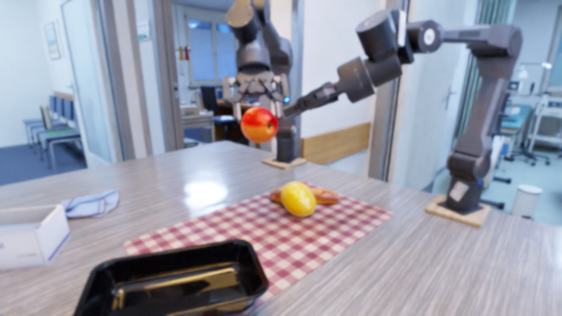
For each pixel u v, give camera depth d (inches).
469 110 142.01
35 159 161.54
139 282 19.23
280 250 23.62
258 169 43.18
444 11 80.53
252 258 19.33
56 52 161.33
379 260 22.52
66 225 24.41
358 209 30.78
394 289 19.46
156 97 89.90
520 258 22.67
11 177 133.74
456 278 20.48
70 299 18.16
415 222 28.27
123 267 18.92
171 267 19.89
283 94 24.79
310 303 18.26
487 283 19.96
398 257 22.88
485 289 19.39
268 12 26.85
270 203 32.02
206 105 173.30
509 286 19.65
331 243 24.64
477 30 22.38
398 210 30.74
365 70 19.35
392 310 17.71
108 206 30.74
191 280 19.99
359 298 18.68
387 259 22.64
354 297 18.76
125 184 36.99
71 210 28.72
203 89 170.08
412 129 82.85
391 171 80.60
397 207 31.42
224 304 15.45
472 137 27.78
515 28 23.47
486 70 26.60
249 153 51.44
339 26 57.19
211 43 274.08
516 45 24.13
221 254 20.96
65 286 19.26
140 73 93.83
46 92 189.10
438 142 105.11
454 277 20.59
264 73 24.99
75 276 20.24
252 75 24.76
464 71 137.92
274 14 51.55
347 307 17.95
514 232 26.46
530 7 183.66
